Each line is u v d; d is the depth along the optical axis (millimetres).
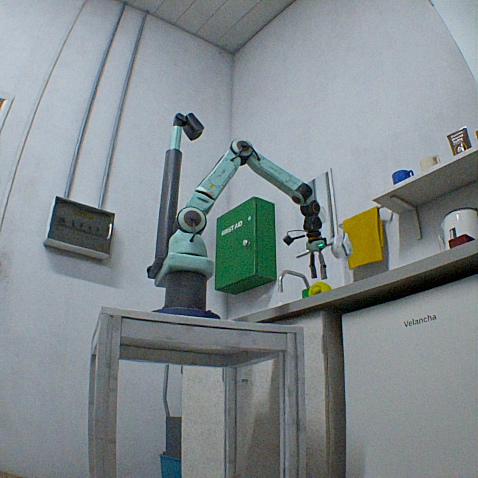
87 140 2293
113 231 2221
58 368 1780
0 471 1316
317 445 1003
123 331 748
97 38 2570
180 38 3094
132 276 2204
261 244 2249
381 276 983
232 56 3422
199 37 3233
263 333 853
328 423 1016
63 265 1978
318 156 2225
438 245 1521
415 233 1623
